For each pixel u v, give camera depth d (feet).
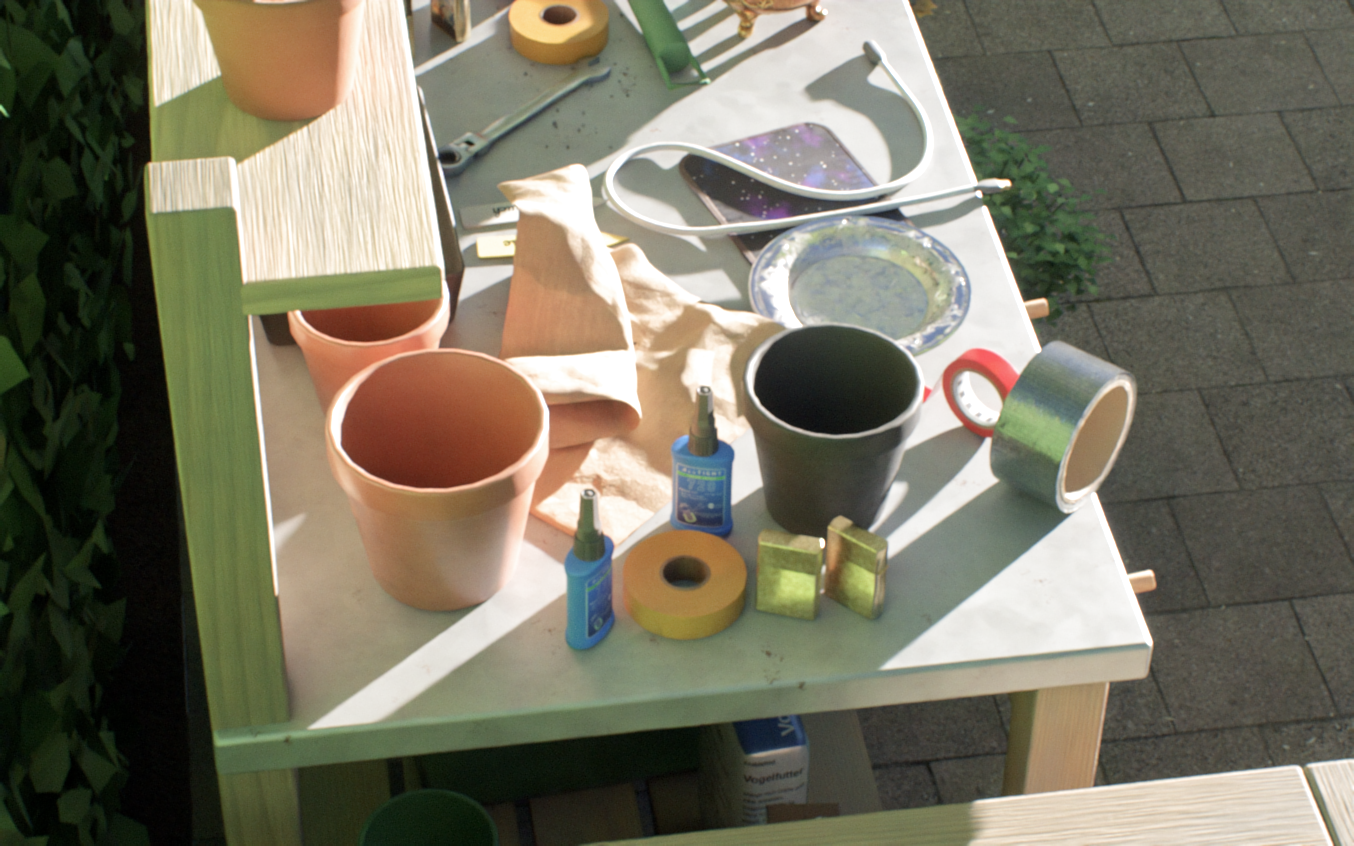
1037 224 9.661
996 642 5.857
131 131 11.682
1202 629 9.821
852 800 8.197
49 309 7.405
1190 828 5.722
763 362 6.017
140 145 11.614
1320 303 11.102
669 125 7.127
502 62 7.313
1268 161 11.760
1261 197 11.585
